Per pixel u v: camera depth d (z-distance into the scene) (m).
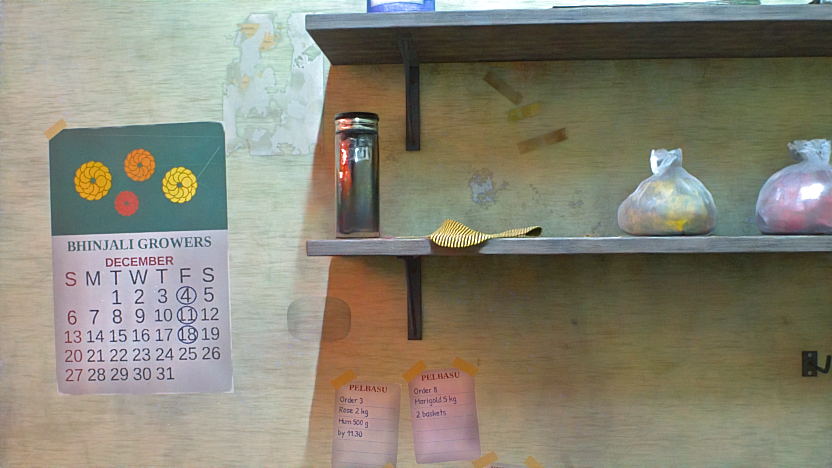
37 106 1.299
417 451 1.254
